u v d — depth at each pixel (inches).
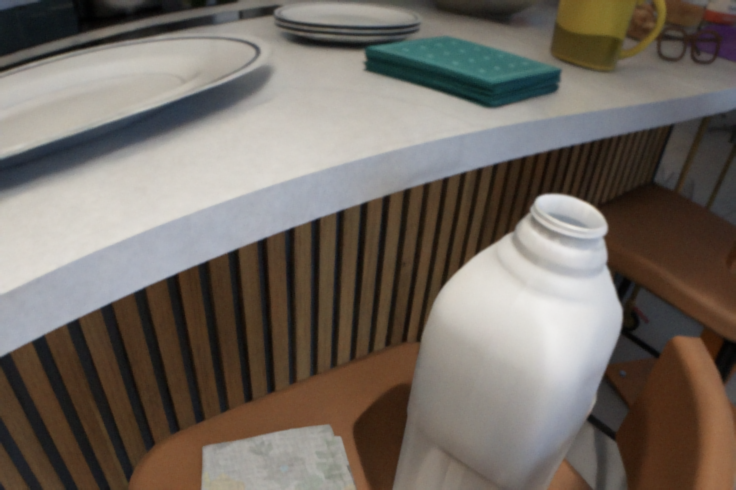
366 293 34.14
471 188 32.94
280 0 26.59
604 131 16.40
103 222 10.14
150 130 13.08
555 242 9.68
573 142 15.82
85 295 10.02
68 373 24.78
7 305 9.10
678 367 13.34
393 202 29.90
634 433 15.87
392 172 12.49
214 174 11.21
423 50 15.66
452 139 12.79
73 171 11.76
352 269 31.85
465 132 12.92
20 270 9.30
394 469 19.75
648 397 15.02
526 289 10.22
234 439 20.58
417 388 13.04
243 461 19.73
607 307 10.23
